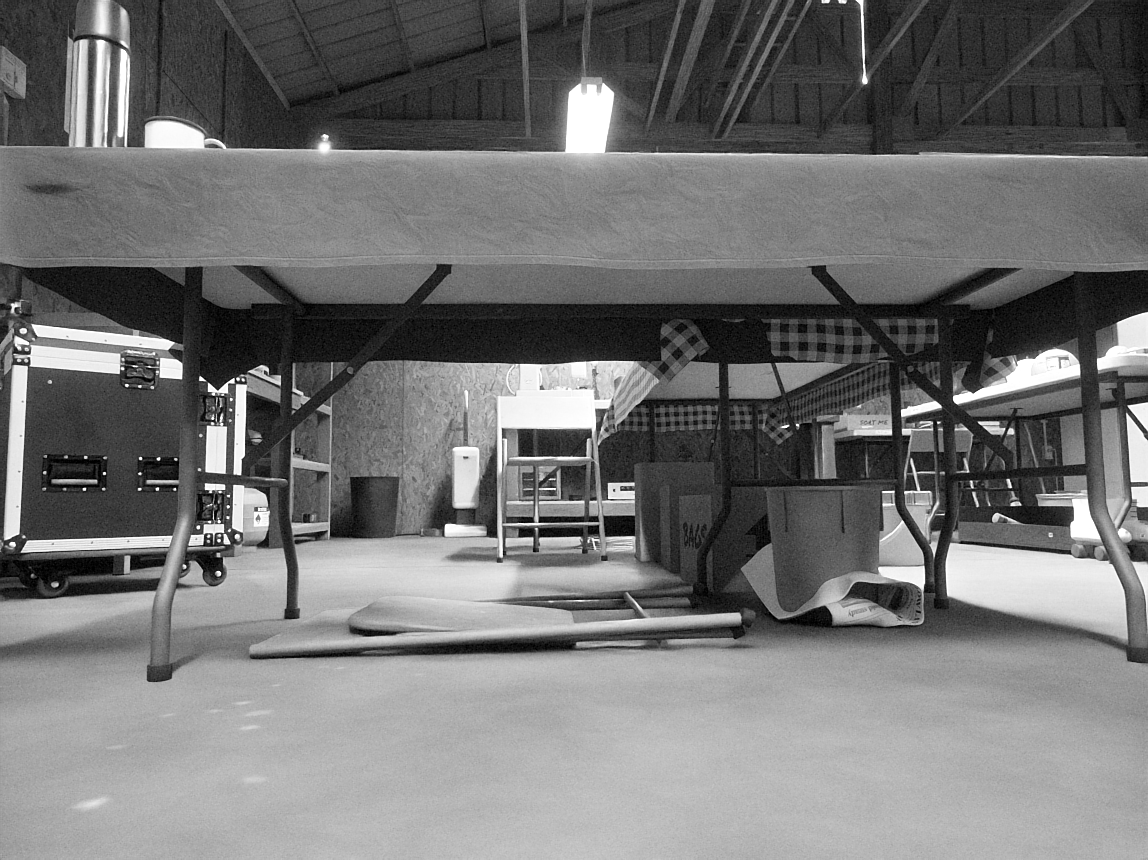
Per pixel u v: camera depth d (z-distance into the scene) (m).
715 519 2.155
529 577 2.628
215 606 1.959
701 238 1.137
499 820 0.622
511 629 1.304
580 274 1.604
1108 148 6.805
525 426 3.633
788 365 2.715
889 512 2.938
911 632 1.478
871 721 0.890
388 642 1.290
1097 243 1.172
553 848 0.571
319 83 6.434
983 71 6.815
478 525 5.922
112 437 2.227
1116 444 5.811
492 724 0.891
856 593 1.596
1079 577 2.465
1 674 1.189
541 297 1.781
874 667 1.174
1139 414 5.752
